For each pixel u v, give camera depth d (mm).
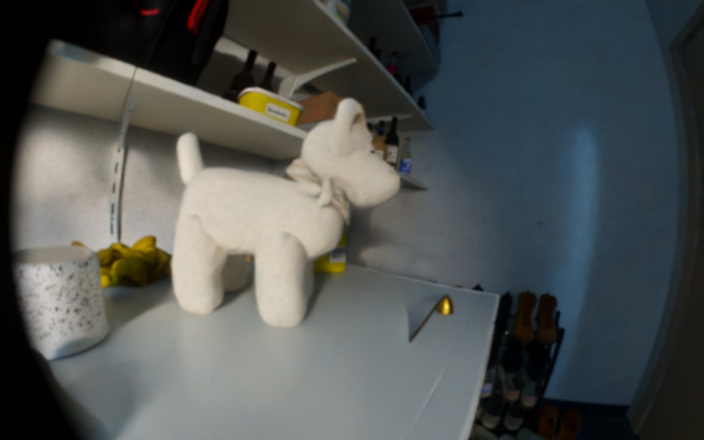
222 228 219
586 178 1006
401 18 893
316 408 130
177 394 96
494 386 1132
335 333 246
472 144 1241
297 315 239
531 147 1119
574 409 928
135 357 105
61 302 68
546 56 1073
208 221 210
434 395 162
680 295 686
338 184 283
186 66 232
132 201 370
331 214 269
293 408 125
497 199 1185
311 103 701
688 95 641
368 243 1471
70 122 206
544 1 1053
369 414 134
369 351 221
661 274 822
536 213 1106
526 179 1129
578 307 996
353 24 941
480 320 325
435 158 1321
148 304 180
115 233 327
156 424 68
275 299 224
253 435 92
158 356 119
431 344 249
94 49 113
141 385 86
